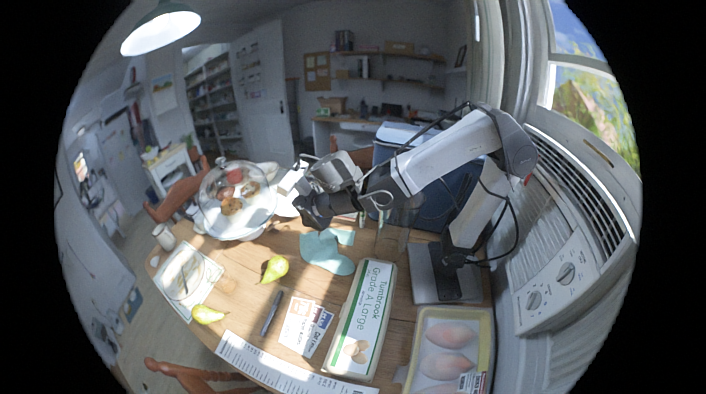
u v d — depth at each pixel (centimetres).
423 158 25.3
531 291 19.0
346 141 246.5
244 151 306.7
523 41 21.7
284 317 37.1
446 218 52.7
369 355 25.5
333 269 48.5
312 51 176.9
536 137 26.5
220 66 190.3
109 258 53.7
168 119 114.2
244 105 206.7
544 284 16.2
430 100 177.8
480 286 40.6
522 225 28.8
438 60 135.3
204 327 30.2
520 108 37.5
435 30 121.8
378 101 199.2
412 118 179.3
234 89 199.0
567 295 9.4
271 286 43.7
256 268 47.9
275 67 161.8
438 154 24.4
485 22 25.9
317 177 31.1
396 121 175.9
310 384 24.0
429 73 158.3
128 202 142.8
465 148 22.6
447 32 118.1
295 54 183.4
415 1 102.9
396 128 53.2
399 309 39.0
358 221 64.0
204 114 288.9
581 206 11.3
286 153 234.6
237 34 144.2
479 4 22.0
